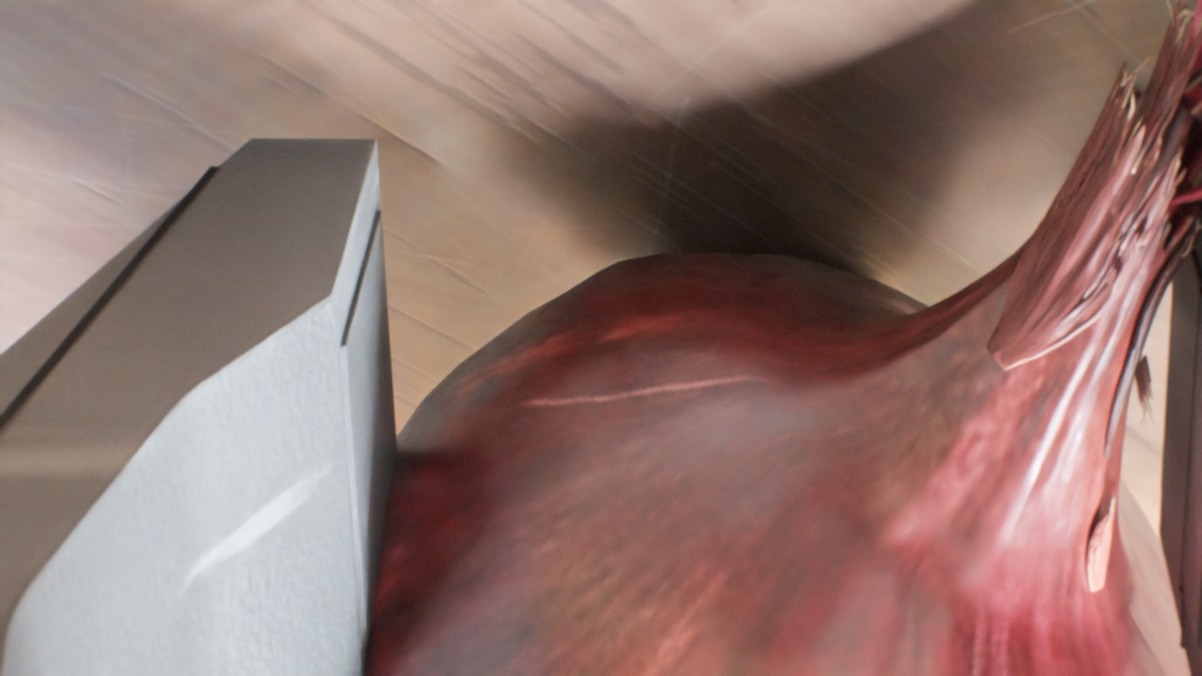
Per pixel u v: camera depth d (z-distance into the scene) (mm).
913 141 183
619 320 177
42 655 133
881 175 187
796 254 198
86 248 198
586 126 181
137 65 174
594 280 186
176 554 147
